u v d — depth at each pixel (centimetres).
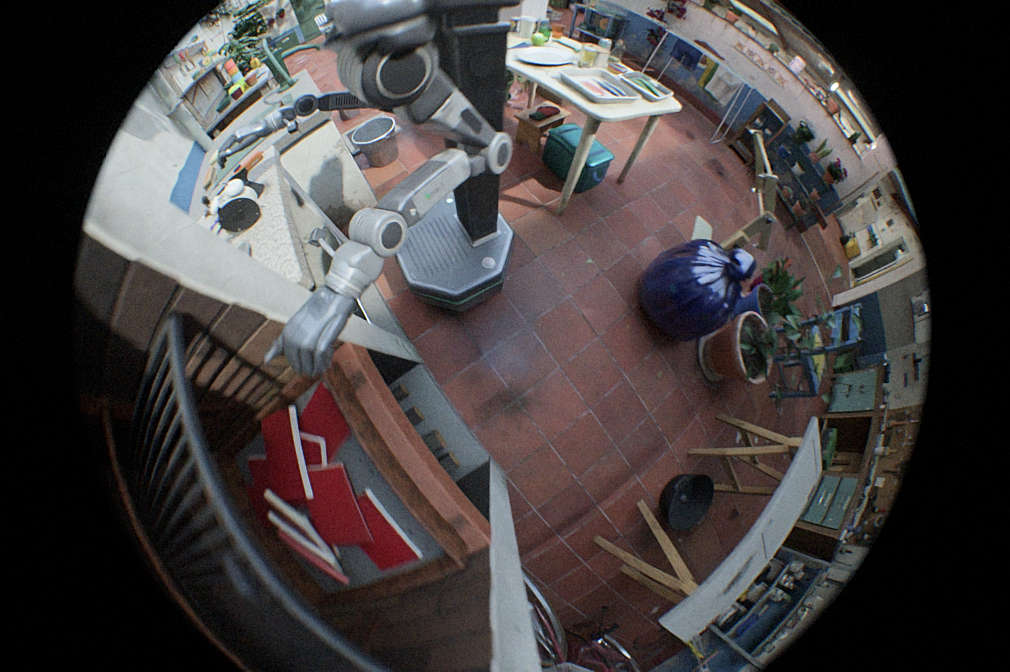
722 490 90.9
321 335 27.2
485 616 20.9
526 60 67.2
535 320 120.2
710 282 76.3
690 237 136.0
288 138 59.9
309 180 85.6
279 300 29.2
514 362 115.8
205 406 23.8
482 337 117.5
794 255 147.4
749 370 84.6
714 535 96.0
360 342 53.8
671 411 113.3
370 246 30.4
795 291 85.6
